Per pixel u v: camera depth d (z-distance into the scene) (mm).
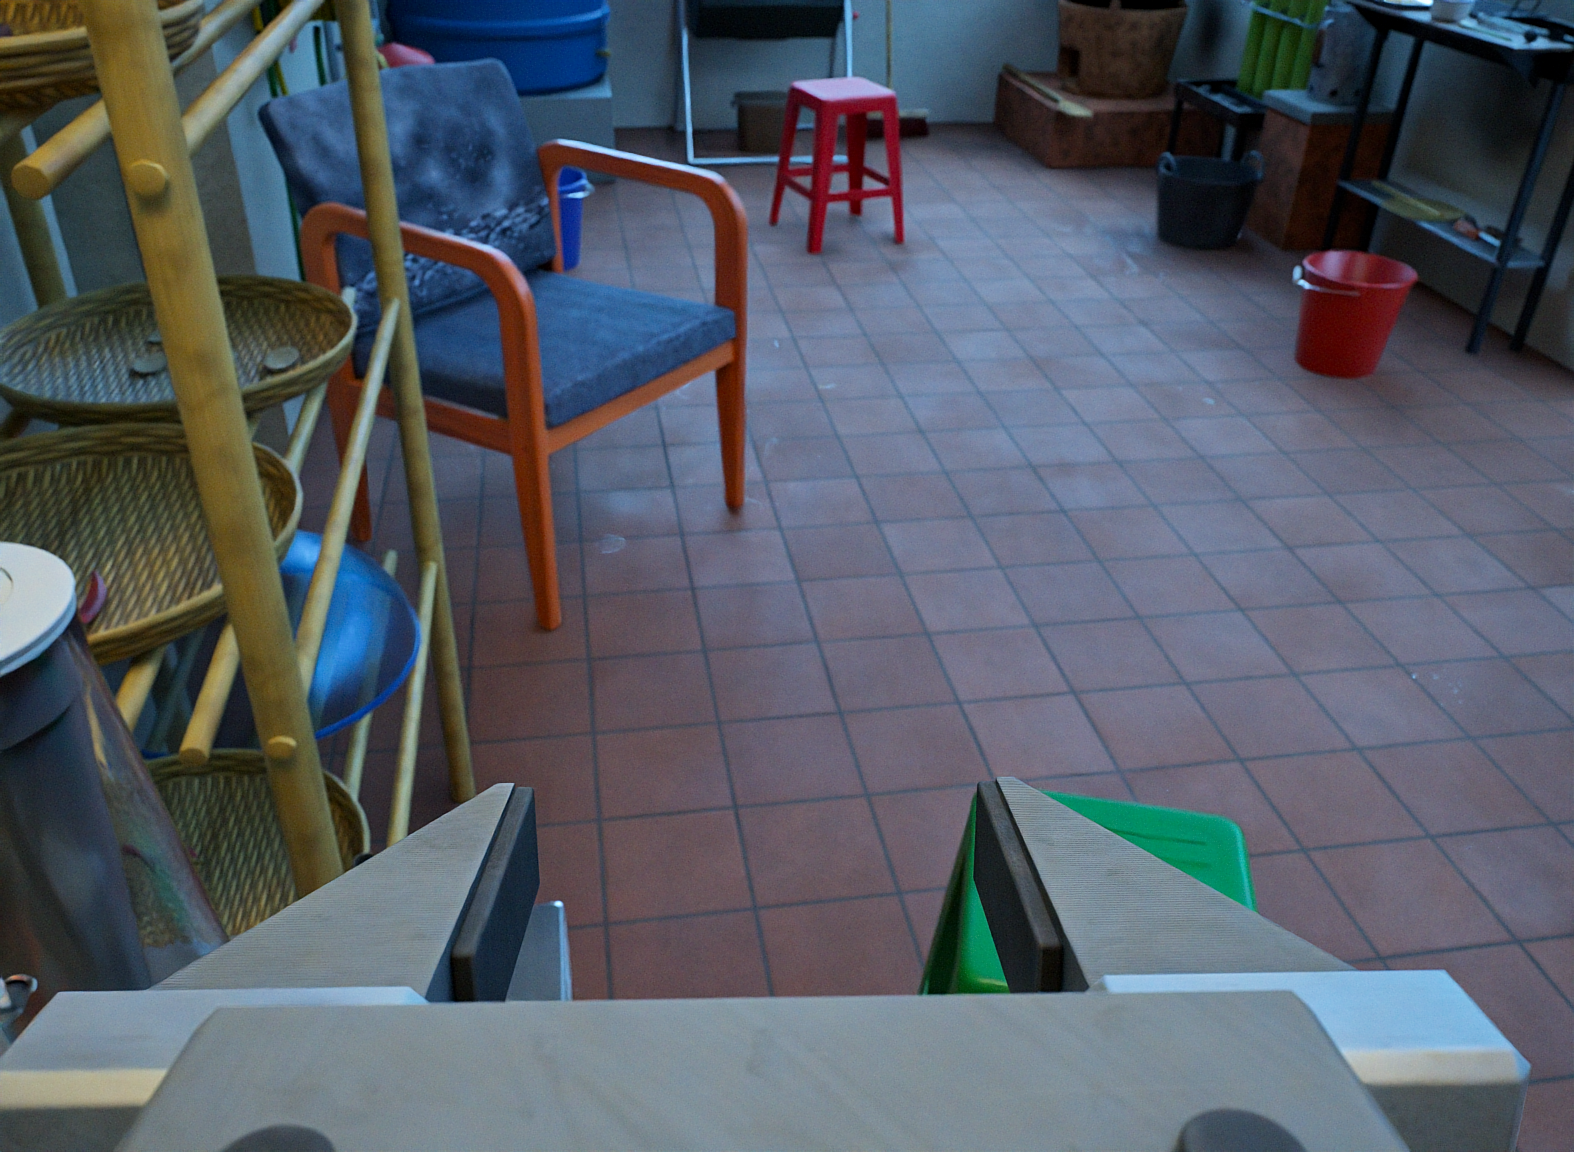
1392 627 2348
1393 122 3937
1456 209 3740
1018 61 5544
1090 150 4998
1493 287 3383
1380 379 3321
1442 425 3092
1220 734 2074
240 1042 72
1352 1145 64
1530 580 2499
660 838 1845
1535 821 1918
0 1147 86
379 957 103
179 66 850
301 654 891
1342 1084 68
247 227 2510
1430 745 2063
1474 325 3458
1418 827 1901
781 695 2135
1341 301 3211
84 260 2875
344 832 1236
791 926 1710
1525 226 3536
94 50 601
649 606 2350
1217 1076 69
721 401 2555
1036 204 4592
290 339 1356
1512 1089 87
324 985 99
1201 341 3515
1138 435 3006
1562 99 3134
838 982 1634
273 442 2751
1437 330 3627
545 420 2086
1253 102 4558
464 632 2267
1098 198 4675
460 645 2233
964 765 1995
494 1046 72
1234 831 1223
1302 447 2972
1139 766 2003
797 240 4180
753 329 3513
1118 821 1233
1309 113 3979
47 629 422
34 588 440
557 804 1900
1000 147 5274
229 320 1397
